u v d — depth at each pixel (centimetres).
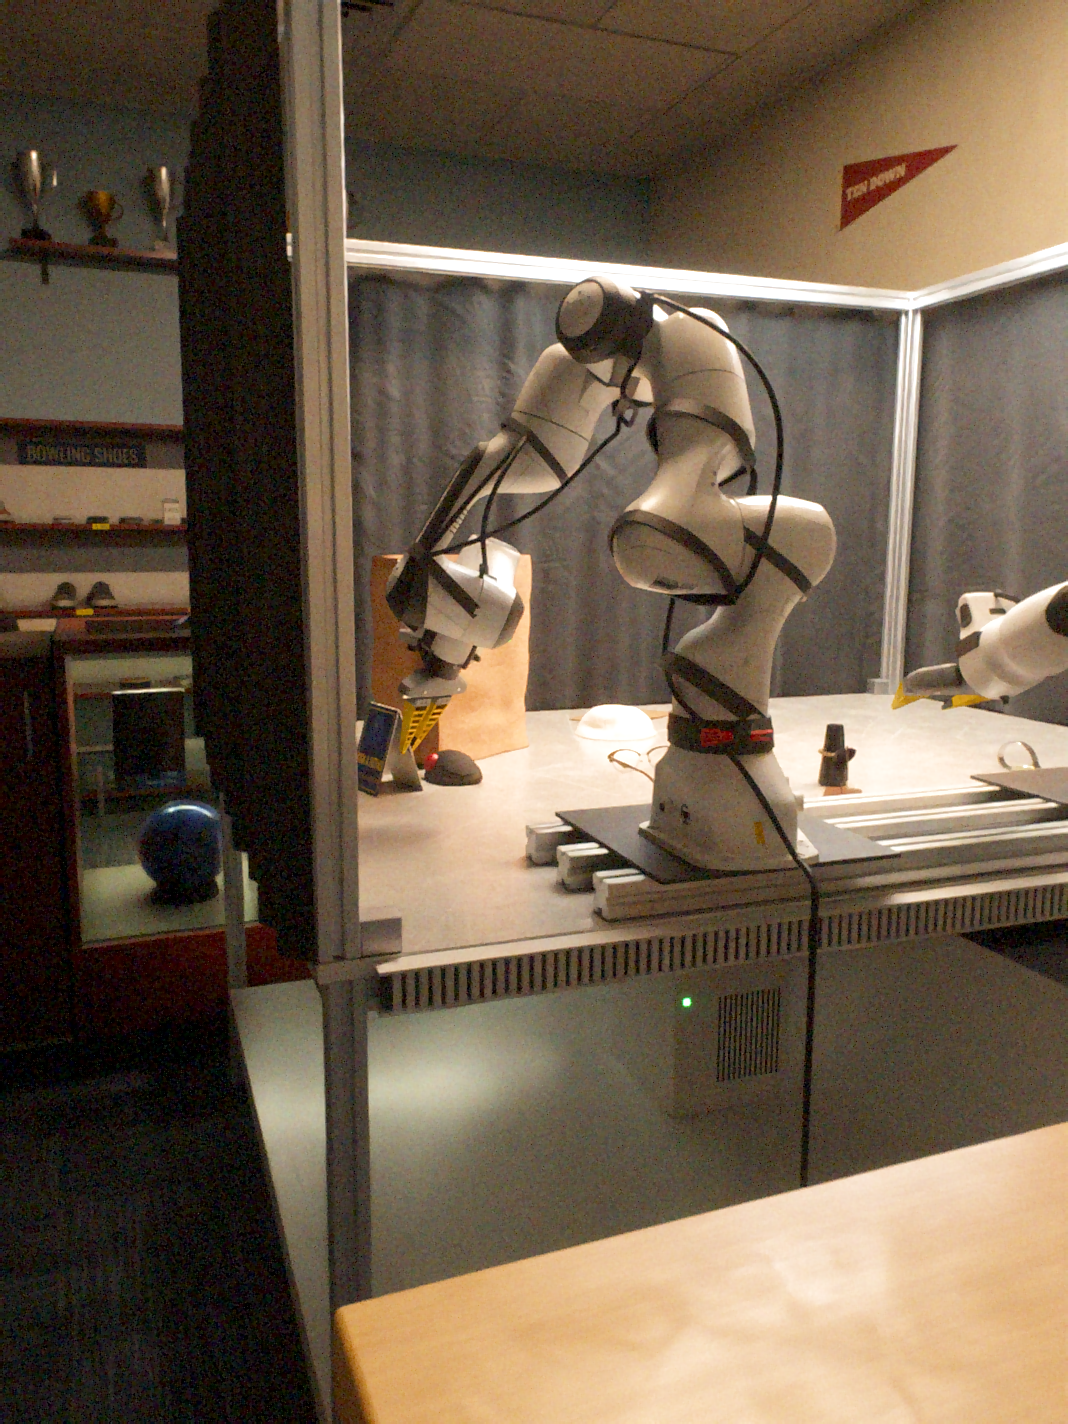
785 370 255.5
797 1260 39.2
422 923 110.7
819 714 241.6
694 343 126.0
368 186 491.9
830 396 260.5
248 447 103.8
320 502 94.3
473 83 427.6
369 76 424.3
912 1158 165.0
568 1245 144.5
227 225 124.0
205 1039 244.6
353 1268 107.7
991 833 130.1
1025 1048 200.6
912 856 123.3
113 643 221.0
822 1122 174.9
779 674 268.1
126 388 467.0
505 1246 144.3
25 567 460.1
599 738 210.4
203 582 181.6
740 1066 178.6
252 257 98.9
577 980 106.5
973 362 248.3
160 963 235.5
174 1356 156.5
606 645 249.4
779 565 119.2
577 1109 178.5
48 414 457.5
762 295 244.5
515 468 141.2
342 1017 102.8
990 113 341.5
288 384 92.4
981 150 345.5
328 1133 106.4
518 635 196.7
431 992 101.4
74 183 449.3
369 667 231.4
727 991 175.8
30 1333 161.1
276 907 102.1
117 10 371.8
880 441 268.1
